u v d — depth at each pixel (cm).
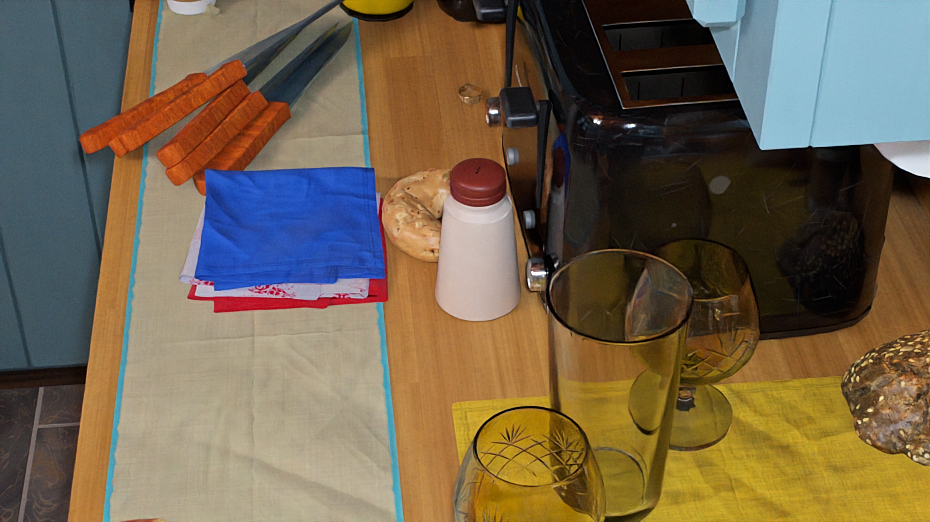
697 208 103.3
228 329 113.2
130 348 111.7
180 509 100.0
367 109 135.3
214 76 129.9
